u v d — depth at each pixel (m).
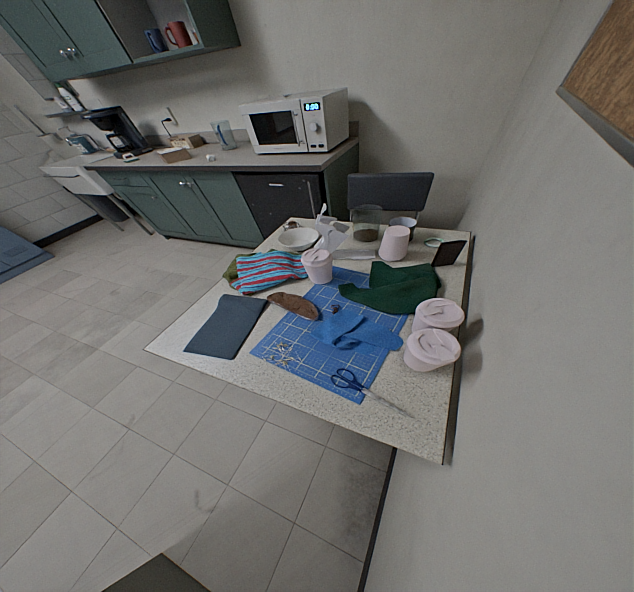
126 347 1.505
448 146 1.322
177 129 1.815
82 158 2.319
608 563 0.147
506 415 0.301
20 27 1.264
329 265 0.657
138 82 1.593
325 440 1.006
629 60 0.284
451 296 0.639
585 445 0.187
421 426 0.429
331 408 0.469
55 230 2.776
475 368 0.445
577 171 0.337
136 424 1.148
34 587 0.796
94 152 2.301
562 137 0.425
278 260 0.791
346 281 0.728
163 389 1.265
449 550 0.320
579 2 0.606
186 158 1.512
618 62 0.306
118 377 1.352
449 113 1.195
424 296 0.618
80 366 1.441
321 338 0.581
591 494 0.170
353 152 1.426
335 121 1.183
